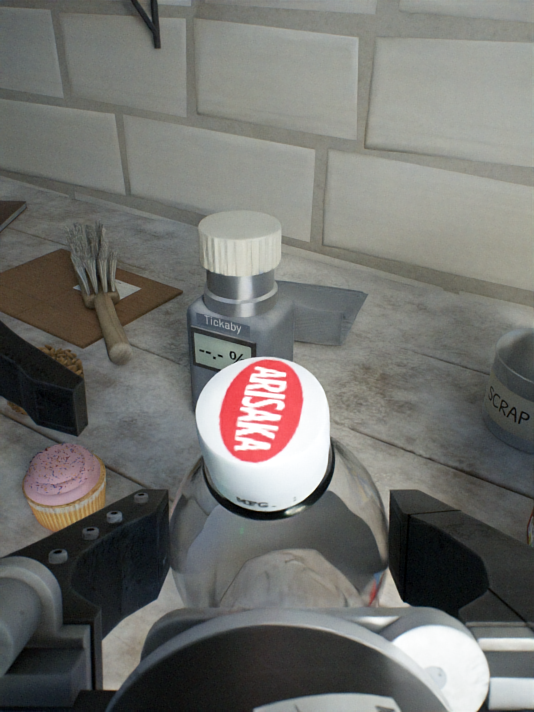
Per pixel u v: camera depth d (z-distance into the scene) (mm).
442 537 157
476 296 804
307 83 793
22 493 502
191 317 517
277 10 774
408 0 687
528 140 686
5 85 1095
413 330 728
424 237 803
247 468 135
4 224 986
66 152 1089
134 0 809
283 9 769
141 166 1010
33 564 111
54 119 1069
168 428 573
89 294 737
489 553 142
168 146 962
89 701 103
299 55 782
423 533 163
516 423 540
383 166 788
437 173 756
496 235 753
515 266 758
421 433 570
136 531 165
